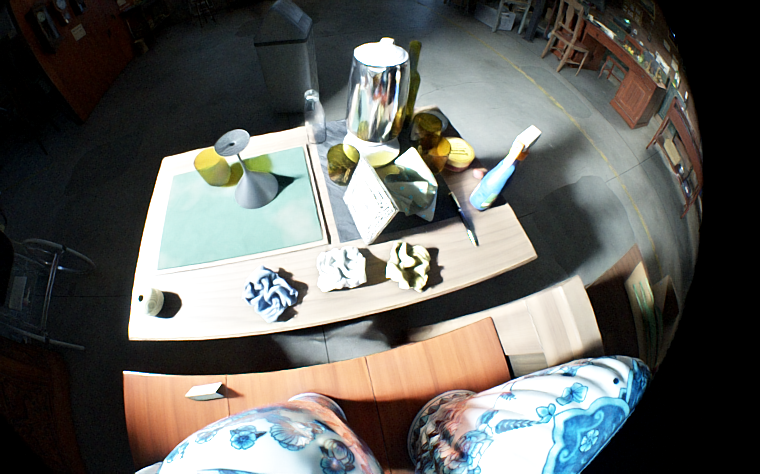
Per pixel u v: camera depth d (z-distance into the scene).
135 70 3.240
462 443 0.108
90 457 0.513
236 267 0.490
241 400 0.324
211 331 0.415
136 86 2.824
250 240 0.512
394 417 0.289
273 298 0.429
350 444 0.118
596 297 0.313
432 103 1.878
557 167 1.372
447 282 0.425
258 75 2.432
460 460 0.094
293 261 0.487
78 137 2.330
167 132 2.037
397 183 0.485
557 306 0.213
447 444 0.130
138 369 0.928
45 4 1.505
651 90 1.018
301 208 0.547
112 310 1.120
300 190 0.577
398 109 0.471
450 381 0.308
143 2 3.279
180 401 0.320
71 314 1.092
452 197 0.518
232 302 0.447
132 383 0.333
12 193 1.971
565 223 1.128
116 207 1.580
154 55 3.494
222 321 0.426
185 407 0.314
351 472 0.088
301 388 0.333
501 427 0.093
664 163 1.143
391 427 0.280
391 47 0.419
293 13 1.412
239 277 0.477
